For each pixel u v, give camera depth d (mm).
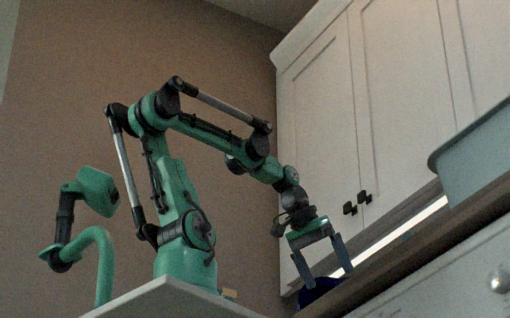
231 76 2913
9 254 2233
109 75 2662
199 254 1338
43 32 2614
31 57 2550
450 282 1282
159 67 2776
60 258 1626
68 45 2637
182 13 2937
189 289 1068
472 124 1347
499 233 1235
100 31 2725
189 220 1367
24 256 2251
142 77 2722
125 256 2398
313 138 2642
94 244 2368
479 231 1266
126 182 1429
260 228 2676
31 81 2511
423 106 2212
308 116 2705
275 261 2645
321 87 2684
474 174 1339
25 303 2193
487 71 2035
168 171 1401
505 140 1299
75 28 2681
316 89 2708
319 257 2419
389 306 1388
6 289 2186
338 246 1586
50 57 2584
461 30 2153
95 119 2561
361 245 2339
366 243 2330
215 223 2601
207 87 2837
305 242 1615
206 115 2780
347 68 2566
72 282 2284
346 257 1590
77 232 2359
